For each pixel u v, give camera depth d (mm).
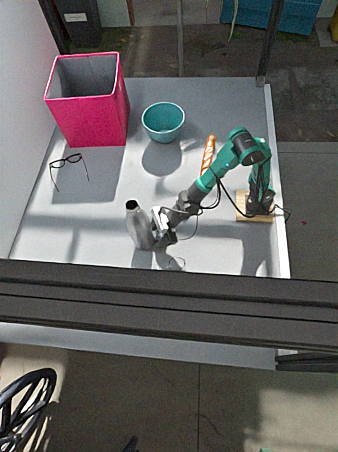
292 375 1630
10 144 1095
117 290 192
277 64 2873
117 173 1260
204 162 1220
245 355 894
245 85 1458
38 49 1247
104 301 192
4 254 1093
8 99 1071
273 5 1161
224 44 3089
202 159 1243
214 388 1630
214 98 1431
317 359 608
